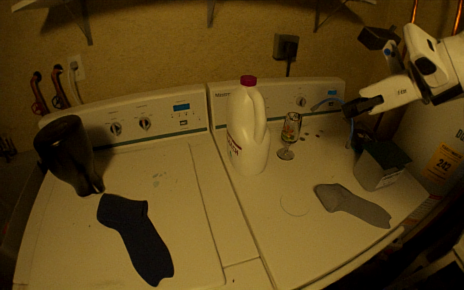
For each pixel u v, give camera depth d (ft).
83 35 1.843
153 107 2.135
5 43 1.307
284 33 2.733
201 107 2.320
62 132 1.112
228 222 1.532
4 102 1.723
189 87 2.277
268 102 2.567
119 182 1.698
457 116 1.361
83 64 2.064
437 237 2.498
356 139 2.155
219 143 2.325
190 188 1.705
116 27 1.966
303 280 1.149
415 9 2.157
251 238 1.424
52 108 2.194
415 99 0.686
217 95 2.320
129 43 2.159
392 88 0.753
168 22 2.171
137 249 1.192
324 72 3.417
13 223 1.358
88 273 0.997
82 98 2.328
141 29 2.106
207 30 2.401
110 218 1.276
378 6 2.744
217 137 2.416
